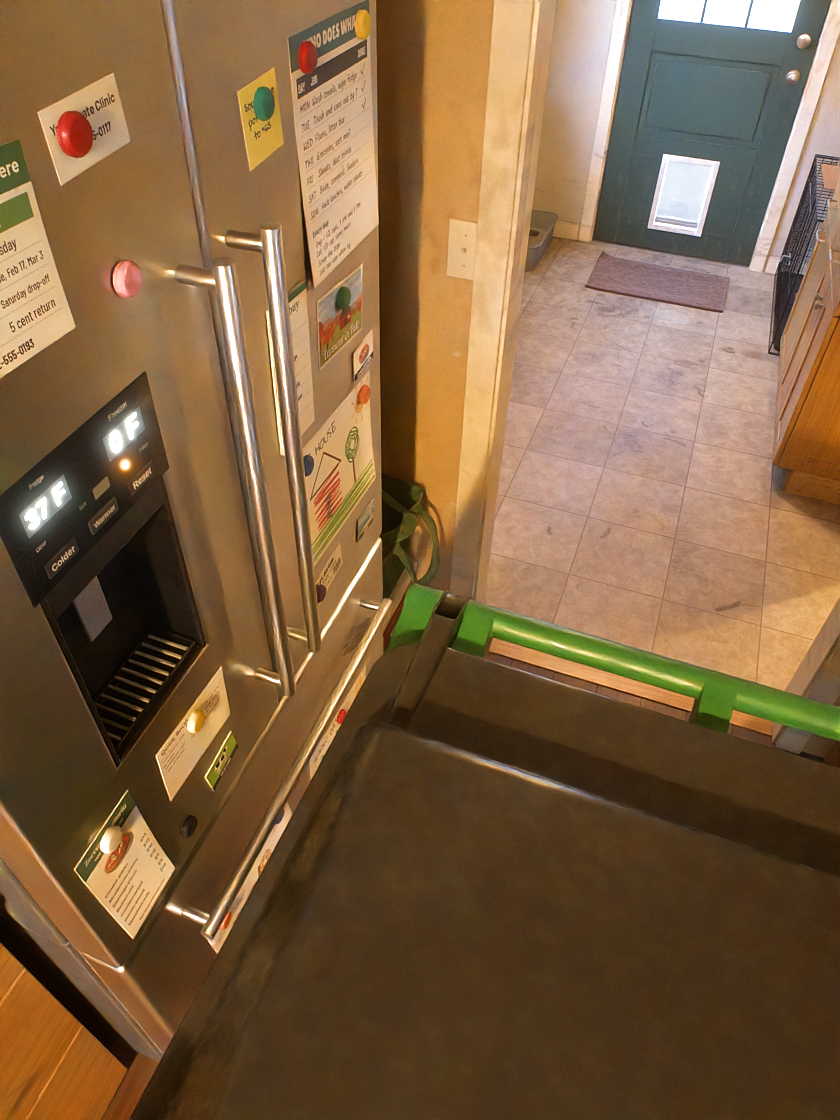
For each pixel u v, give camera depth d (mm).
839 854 794
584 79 3950
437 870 728
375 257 1180
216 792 1146
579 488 2895
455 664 966
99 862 881
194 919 1131
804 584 2556
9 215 537
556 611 2462
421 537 2098
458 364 1703
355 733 891
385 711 916
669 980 657
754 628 2419
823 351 2512
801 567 2613
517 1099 580
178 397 792
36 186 553
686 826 785
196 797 1085
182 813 1056
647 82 3868
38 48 521
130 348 701
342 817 769
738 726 2164
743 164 3943
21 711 689
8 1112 1110
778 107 3725
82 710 777
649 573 2585
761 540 2705
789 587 2546
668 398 3331
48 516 655
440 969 655
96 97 581
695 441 3113
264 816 1244
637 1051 611
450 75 1325
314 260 981
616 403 3298
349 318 1147
